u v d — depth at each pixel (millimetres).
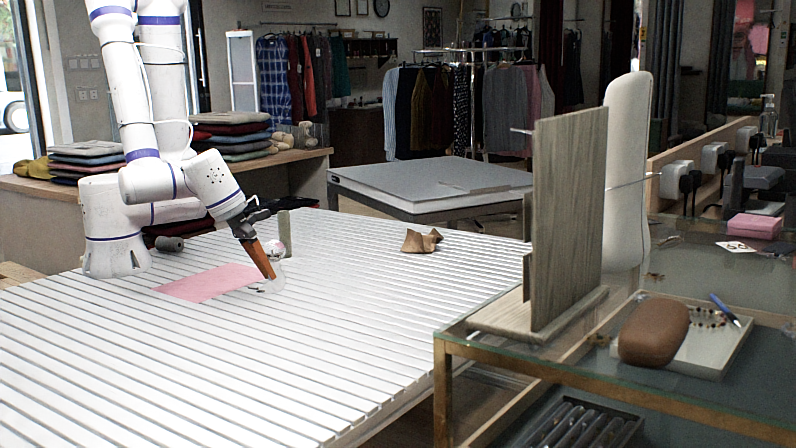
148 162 1804
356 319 1685
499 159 8344
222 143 3478
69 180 2910
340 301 1809
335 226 2581
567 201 1015
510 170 3288
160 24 1976
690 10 7753
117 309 1793
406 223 2598
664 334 895
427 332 1598
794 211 1577
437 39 9133
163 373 1426
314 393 1332
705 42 7732
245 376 1404
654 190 1777
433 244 2215
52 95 5170
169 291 1918
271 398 1312
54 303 1849
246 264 2146
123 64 1848
